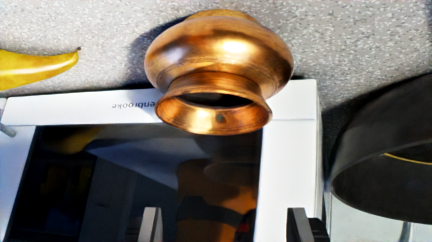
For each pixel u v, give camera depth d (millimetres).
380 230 676
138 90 527
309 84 426
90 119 543
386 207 552
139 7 412
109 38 470
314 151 397
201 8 393
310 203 378
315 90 421
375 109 416
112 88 572
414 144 360
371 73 417
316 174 402
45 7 444
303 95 424
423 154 531
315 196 391
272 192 400
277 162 409
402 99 389
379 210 550
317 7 355
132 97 527
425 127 354
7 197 551
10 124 605
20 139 584
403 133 371
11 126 603
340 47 394
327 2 346
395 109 390
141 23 434
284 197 392
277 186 400
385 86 430
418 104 369
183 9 400
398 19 341
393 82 420
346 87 449
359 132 424
